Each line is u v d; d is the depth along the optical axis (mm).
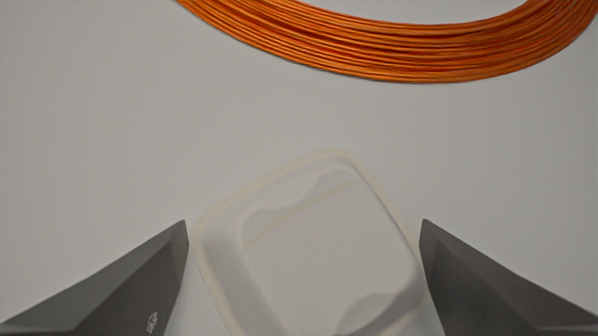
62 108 142
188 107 147
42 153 136
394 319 125
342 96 155
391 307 110
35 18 154
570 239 144
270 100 151
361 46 162
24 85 144
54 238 127
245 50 158
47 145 137
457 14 175
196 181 138
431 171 148
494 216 144
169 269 109
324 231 114
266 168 142
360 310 108
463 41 163
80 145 138
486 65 164
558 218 146
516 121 159
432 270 114
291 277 108
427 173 147
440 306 110
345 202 116
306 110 151
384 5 172
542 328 70
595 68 174
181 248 119
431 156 150
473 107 159
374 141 150
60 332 66
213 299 125
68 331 68
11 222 127
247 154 143
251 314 113
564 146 157
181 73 151
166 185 136
